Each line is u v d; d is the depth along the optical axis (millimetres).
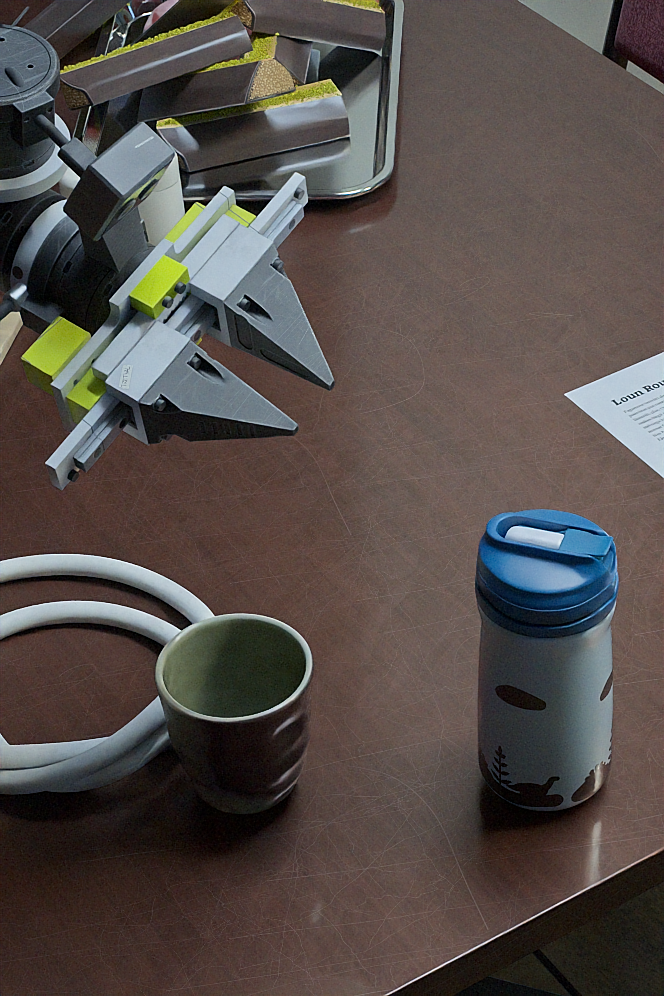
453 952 1203
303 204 1192
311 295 1673
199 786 1270
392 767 1307
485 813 1276
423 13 1995
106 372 1112
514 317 1639
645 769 1296
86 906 1239
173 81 1825
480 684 1242
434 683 1358
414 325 1638
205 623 1274
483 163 1801
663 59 2334
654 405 1552
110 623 1404
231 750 1233
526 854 1252
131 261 1135
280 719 1224
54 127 1097
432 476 1506
